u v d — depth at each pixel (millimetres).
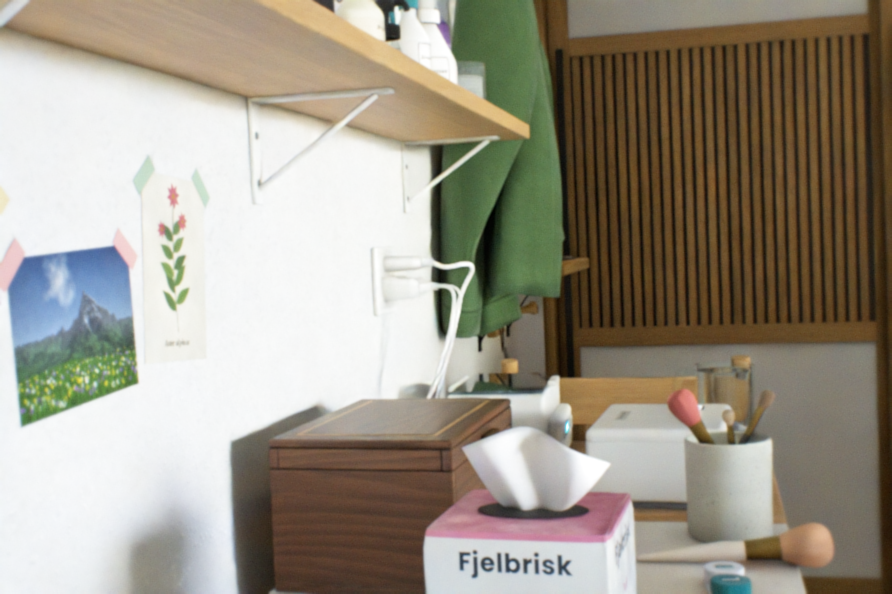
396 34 1211
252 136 1043
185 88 922
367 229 1401
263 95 1031
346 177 1326
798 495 2772
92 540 764
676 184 2794
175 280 892
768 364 2772
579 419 1695
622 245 2834
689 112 2777
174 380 887
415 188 1637
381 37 1130
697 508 1059
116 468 798
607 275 2848
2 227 678
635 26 2801
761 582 935
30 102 710
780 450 2776
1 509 668
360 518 939
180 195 905
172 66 849
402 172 1563
